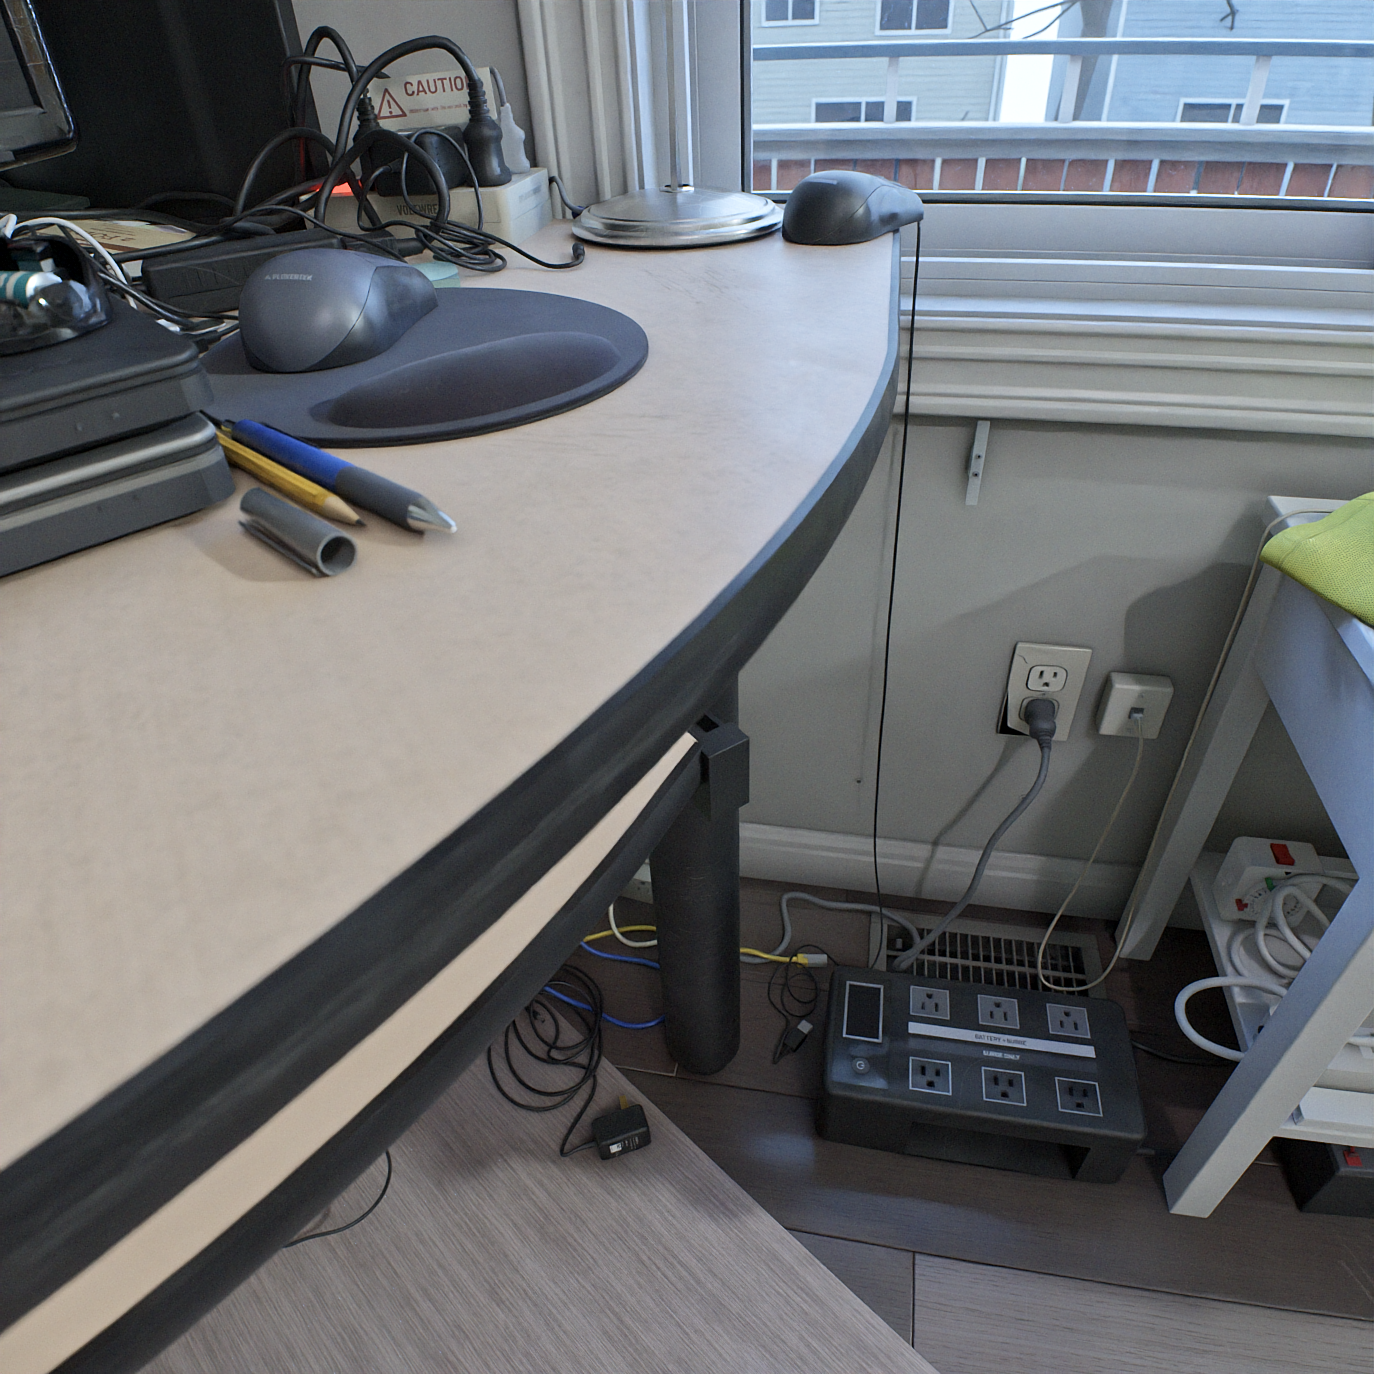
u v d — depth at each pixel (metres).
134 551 0.264
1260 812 0.917
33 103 0.487
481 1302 0.749
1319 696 0.624
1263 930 0.789
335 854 0.164
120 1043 0.134
